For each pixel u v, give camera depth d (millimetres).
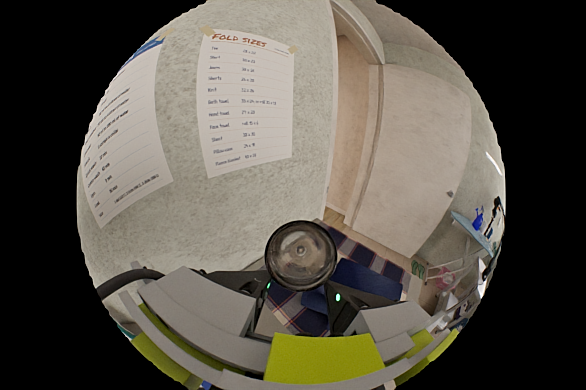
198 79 104
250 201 287
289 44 149
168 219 161
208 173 193
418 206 883
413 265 966
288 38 136
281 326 217
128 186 87
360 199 1419
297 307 262
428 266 895
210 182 202
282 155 296
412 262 1021
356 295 61
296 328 212
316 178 448
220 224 250
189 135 143
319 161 418
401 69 427
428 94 387
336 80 298
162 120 99
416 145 713
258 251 385
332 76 279
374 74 661
